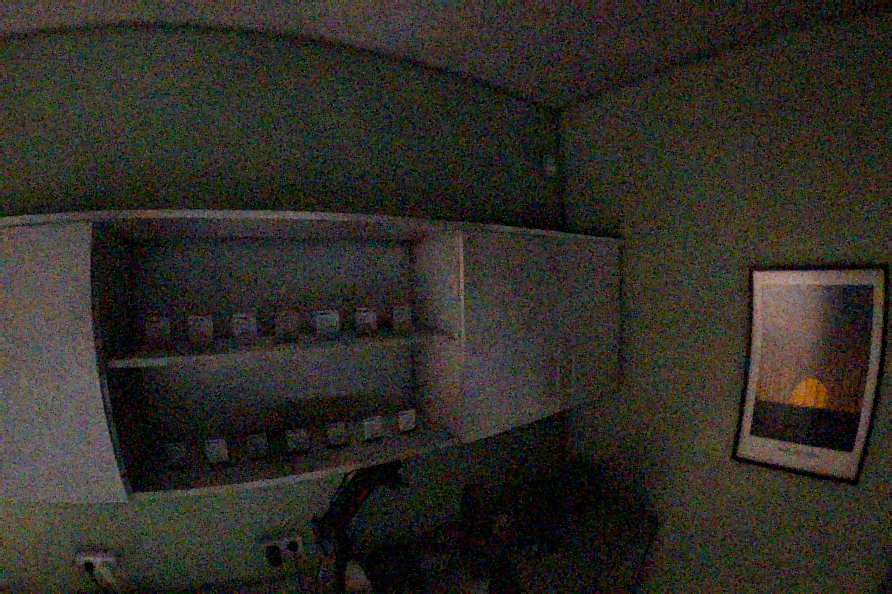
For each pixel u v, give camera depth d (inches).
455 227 38.32
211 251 35.81
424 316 46.17
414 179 49.96
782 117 32.12
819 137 28.26
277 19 35.39
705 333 44.78
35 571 18.11
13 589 12.21
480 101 56.24
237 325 31.88
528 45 44.79
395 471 40.11
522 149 61.17
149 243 31.83
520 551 44.98
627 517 51.08
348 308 44.76
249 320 32.55
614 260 55.39
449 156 53.04
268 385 39.29
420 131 50.34
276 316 34.06
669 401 49.39
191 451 31.91
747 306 39.28
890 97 18.24
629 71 48.73
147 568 28.46
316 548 41.61
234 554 35.41
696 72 41.58
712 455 42.29
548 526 37.96
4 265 15.52
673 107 46.07
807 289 31.71
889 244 22.00
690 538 42.83
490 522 33.73
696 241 45.65
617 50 43.46
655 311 51.96
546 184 64.33
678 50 40.34
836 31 21.75
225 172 36.59
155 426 31.65
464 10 37.42
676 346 48.80
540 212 63.36
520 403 44.34
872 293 24.08
